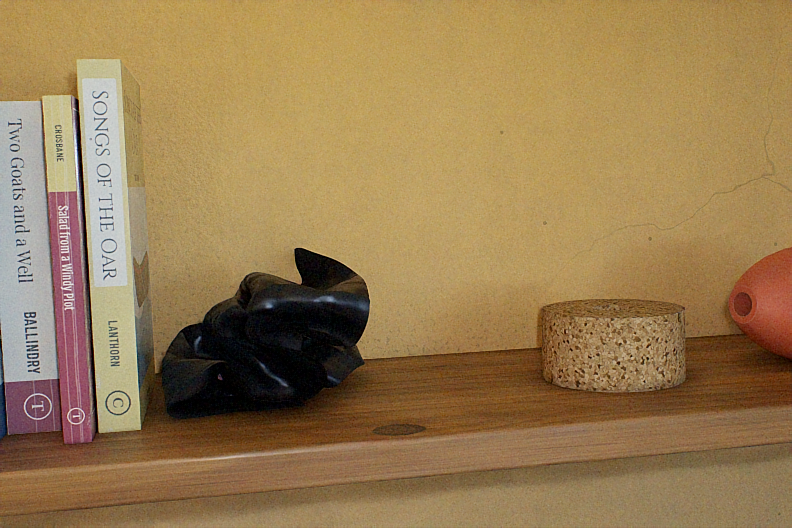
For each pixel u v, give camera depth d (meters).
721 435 0.508
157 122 0.649
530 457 0.487
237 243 0.666
